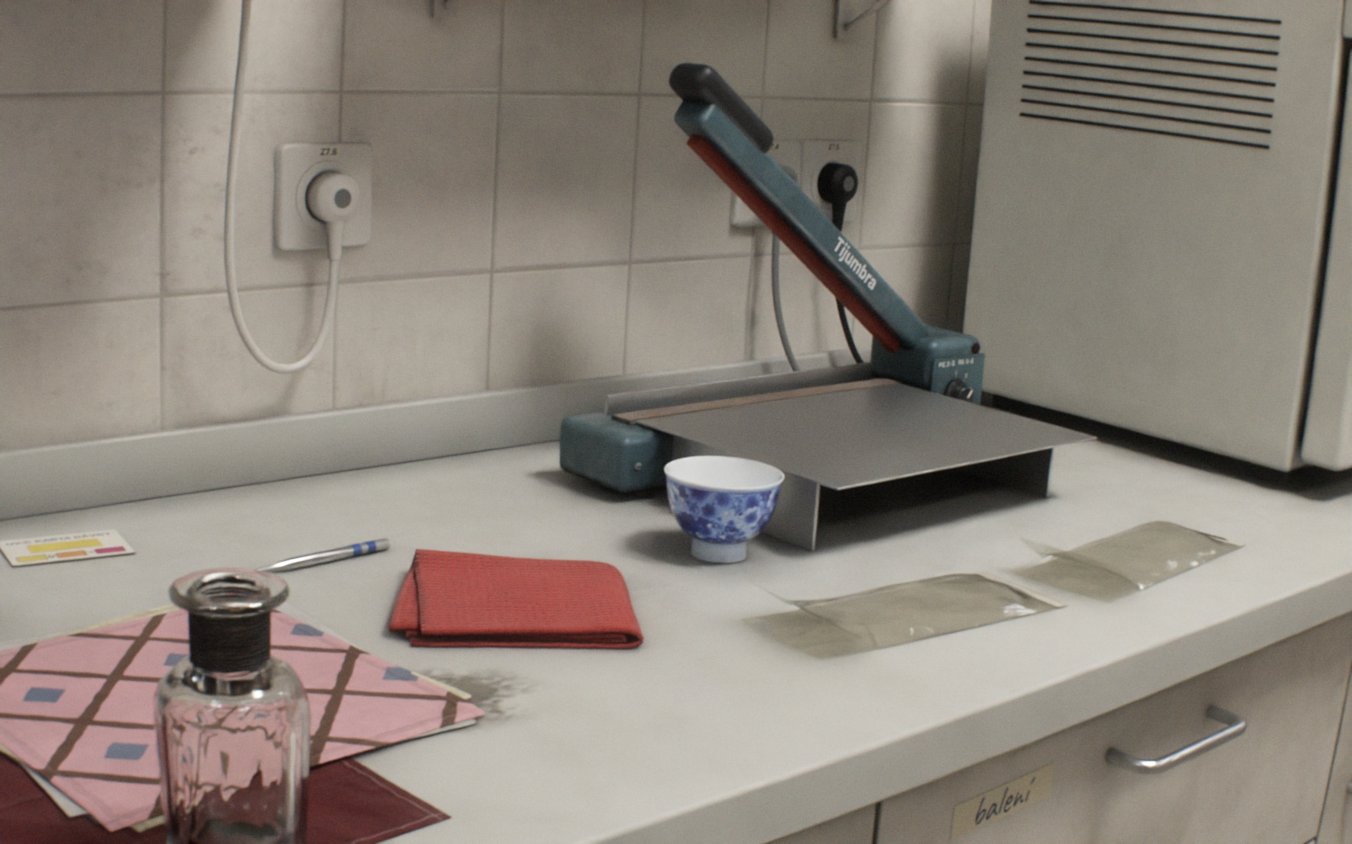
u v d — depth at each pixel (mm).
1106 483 1473
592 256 1506
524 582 1100
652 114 1514
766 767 874
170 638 978
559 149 1456
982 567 1222
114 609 1029
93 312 1212
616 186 1506
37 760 805
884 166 1727
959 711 959
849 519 1321
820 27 1625
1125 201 1566
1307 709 1326
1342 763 1403
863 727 931
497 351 1461
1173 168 1522
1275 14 1420
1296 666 1292
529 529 1247
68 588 1059
